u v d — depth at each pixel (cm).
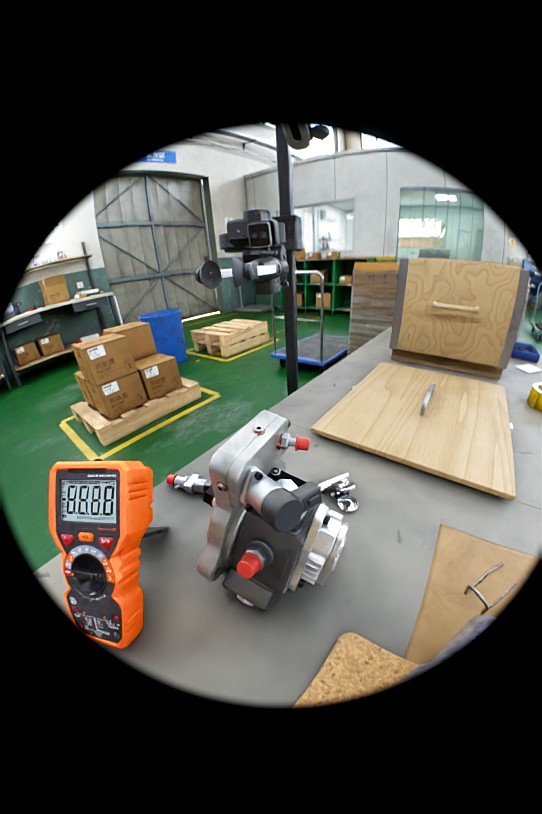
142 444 155.7
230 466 19.7
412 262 71.3
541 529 30.2
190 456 143.8
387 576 28.6
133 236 403.7
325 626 24.5
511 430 48.4
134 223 392.5
